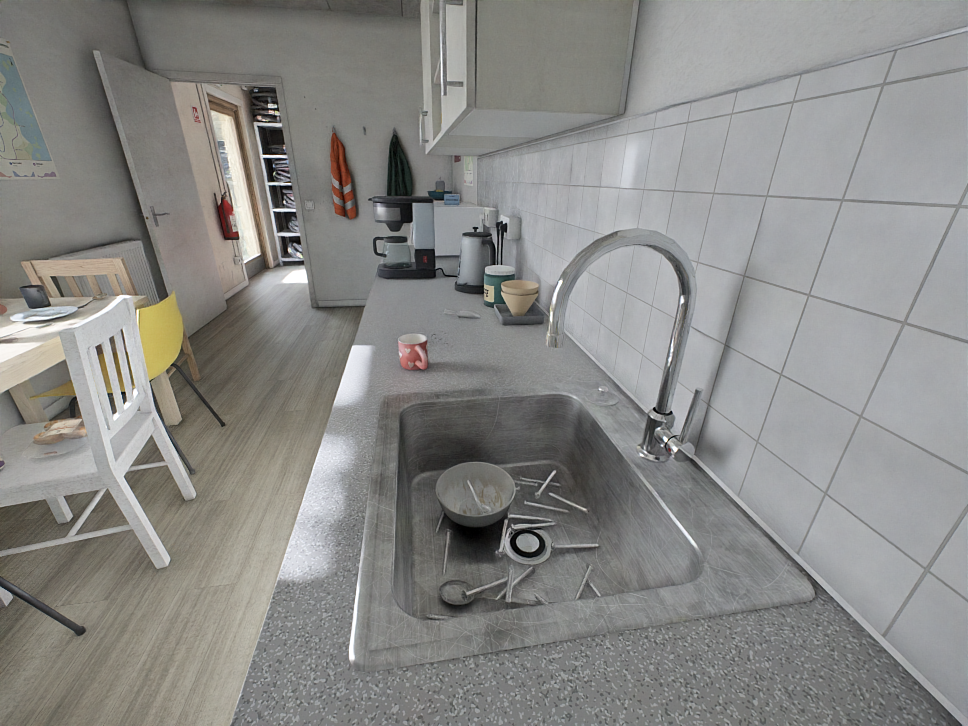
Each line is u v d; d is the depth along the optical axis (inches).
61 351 65.48
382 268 72.45
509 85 31.61
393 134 157.55
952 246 13.57
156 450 85.30
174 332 77.87
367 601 17.38
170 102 140.39
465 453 35.42
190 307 145.60
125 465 56.37
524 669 15.21
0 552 52.43
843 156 16.78
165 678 47.02
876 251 15.77
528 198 60.96
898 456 15.41
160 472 79.08
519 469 36.05
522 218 64.78
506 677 14.96
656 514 23.50
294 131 152.11
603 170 37.23
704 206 24.76
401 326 49.65
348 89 149.55
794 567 19.27
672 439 24.31
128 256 119.06
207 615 53.72
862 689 14.82
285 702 14.15
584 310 43.02
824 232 17.70
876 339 15.93
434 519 30.64
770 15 20.14
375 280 71.24
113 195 120.11
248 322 159.35
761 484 21.69
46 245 97.26
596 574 26.60
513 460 36.48
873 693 14.71
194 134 168.06
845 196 16.78
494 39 30.28
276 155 233.44
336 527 21.18
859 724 13.87
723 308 23.67
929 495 14.54
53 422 57.97
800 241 18.80
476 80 31.16
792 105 18.85
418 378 36.93
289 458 83.54
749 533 21.13
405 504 27.96
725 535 20.99
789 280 19.45
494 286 55.85
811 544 19.07
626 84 32.90
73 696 45.33
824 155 17.53
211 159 181.43
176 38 136.52
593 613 17.11
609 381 36.99
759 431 21.63
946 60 13.49
